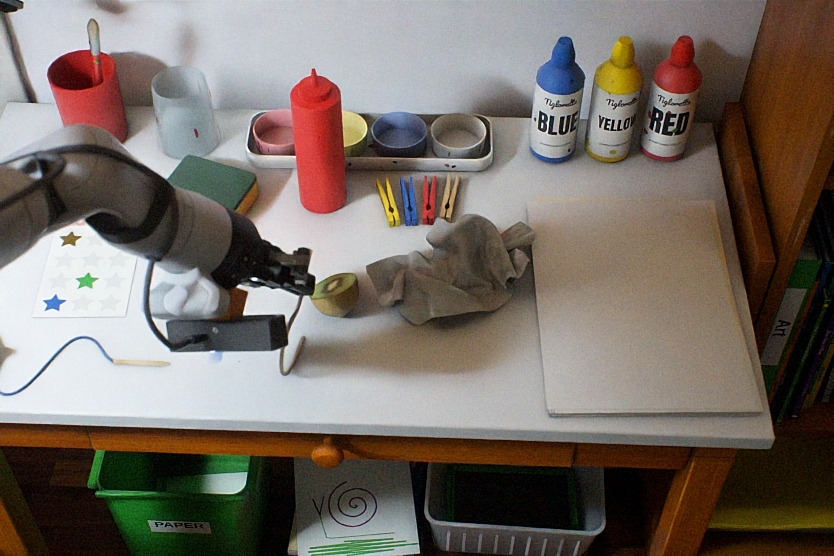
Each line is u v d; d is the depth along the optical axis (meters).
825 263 1.298
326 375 1.201
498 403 1.178
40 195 0.837
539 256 1.302
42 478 1.952
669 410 1.167
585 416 1.167
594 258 1.300
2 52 1.436
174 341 1.100
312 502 1.871
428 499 1.797
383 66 1.450
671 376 1.191
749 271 1.294
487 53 1.429
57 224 0.909
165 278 1.039
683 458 1.241
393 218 1.346
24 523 1.413
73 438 1.257
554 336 1.225
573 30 1.399
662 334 1.228
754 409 1.168
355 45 1.427
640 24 1.388
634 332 1.230
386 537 1.830
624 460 1.248
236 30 1.418
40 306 1.259
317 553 1.811
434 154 1.421
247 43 1.432
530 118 1.471
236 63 1.455
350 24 1.404
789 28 1.256
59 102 1.370
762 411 1.166
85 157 0.875
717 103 1.474
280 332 1.054
